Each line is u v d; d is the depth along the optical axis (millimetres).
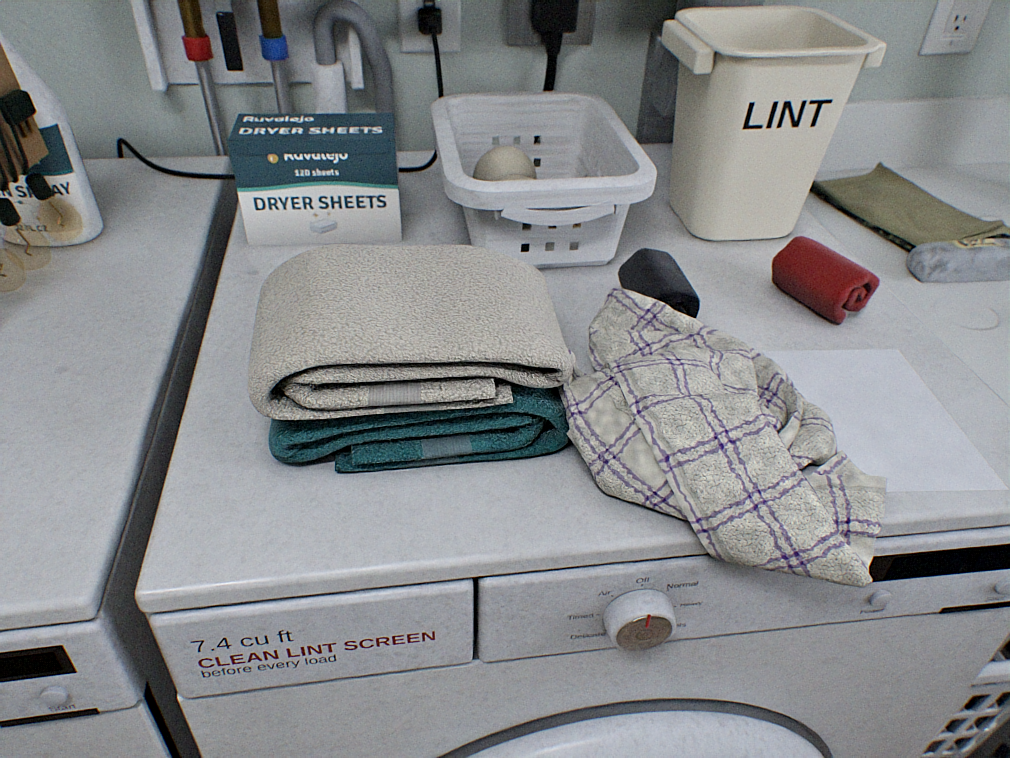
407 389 540
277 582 506
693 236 893
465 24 1020
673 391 567
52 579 501
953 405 663
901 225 1028
